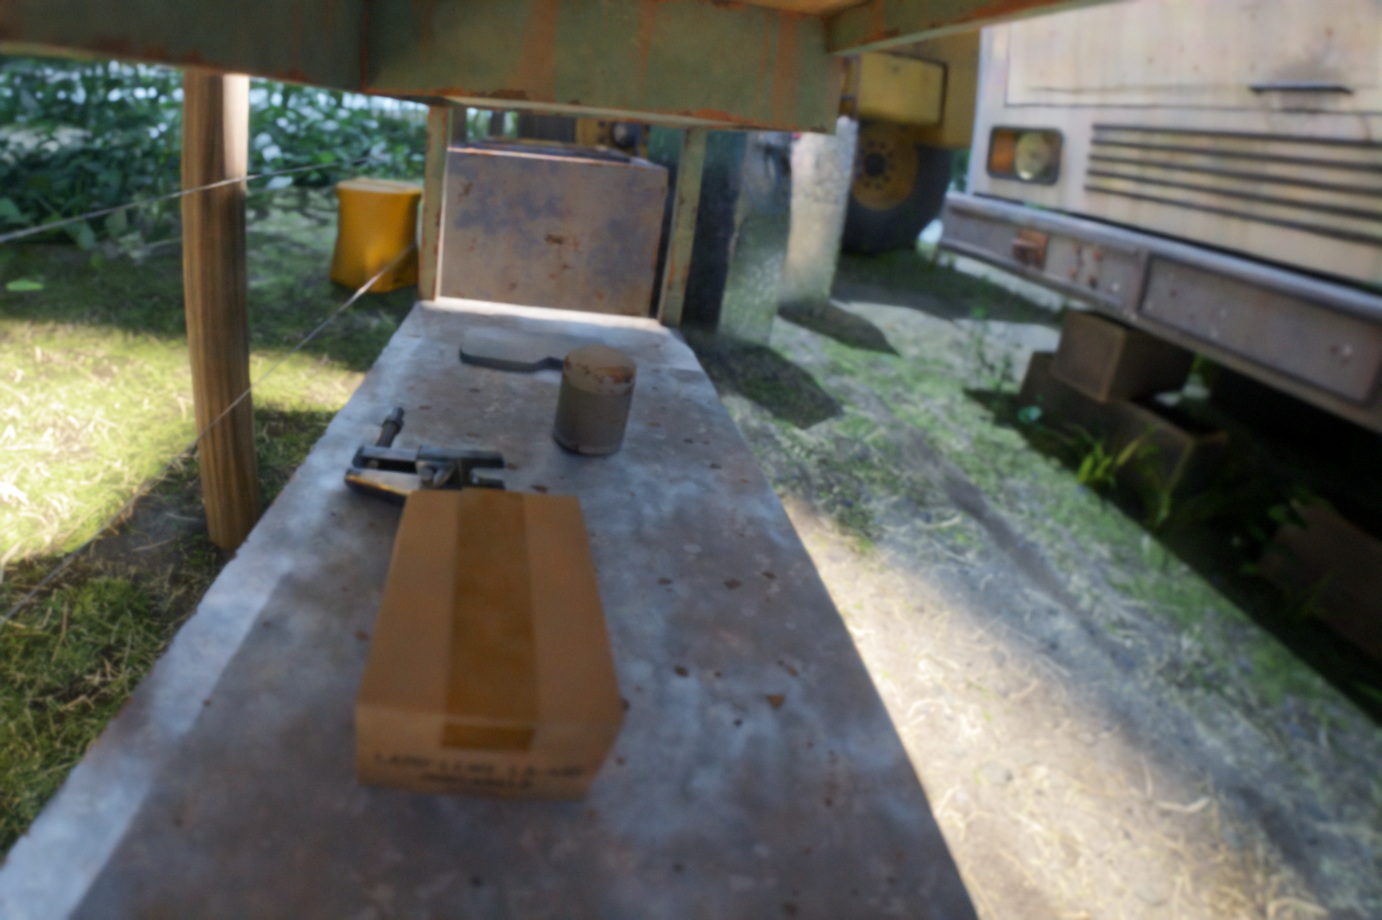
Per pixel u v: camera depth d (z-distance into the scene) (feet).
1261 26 1.145
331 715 0.969
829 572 2.316
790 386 4.625
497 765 0.751
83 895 0.488
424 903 0.579
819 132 1.611
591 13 1.713
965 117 8.225
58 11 0.633
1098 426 2.615
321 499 1.743
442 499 1.325
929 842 0.489
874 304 7.318
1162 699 0.840
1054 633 1.456
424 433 2.206
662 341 3.295
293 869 0.623
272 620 1.222
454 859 0.663
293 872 0.618
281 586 1.343
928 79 8.336
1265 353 1.125
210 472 2.473
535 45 1.774
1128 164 2.361
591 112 3.144
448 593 1.010
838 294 7.839
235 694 0.989
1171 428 1.987
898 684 1.542
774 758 0.788
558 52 1.763
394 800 0.781
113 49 0.753
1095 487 2.383
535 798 0.772
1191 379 3.619
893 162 10.579
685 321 5.675
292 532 1.567
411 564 1.092
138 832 0.633
